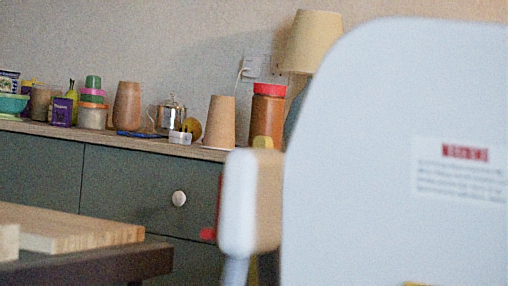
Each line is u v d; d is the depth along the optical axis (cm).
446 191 97.8
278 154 117.5
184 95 311.4
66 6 328.8
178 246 261.7
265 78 299.9
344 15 291.4
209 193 258.4
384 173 100.2
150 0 316.6
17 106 291.8
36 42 333.2
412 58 97.0
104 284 138.5
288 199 105.0
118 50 320.9
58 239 132.3
